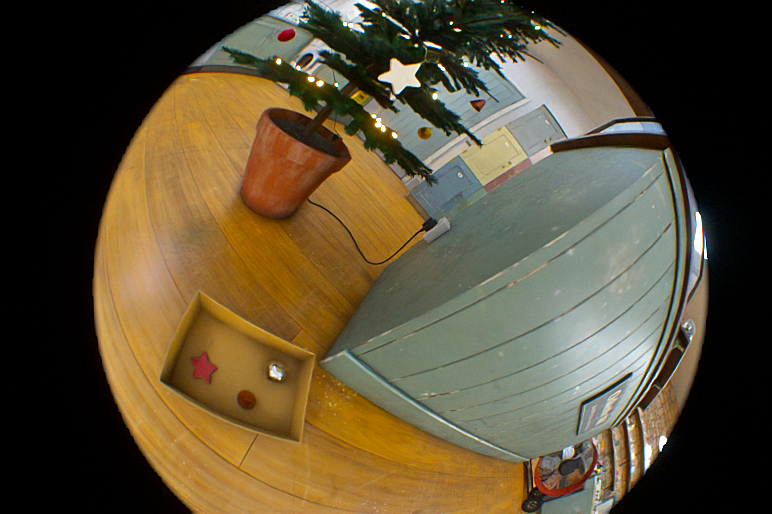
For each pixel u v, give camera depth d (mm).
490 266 229
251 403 215
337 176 922
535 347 245
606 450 762
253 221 413
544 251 173
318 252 569
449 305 242
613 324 180
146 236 121
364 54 180
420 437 483
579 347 223
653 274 107
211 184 310
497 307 226
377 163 1749
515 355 262
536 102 1062
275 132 246
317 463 249
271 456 195
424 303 285
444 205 1671
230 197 364
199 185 272
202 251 264
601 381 252
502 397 335
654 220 74
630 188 83
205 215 285
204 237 275
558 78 627
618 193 100
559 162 315
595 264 155
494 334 249
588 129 925
